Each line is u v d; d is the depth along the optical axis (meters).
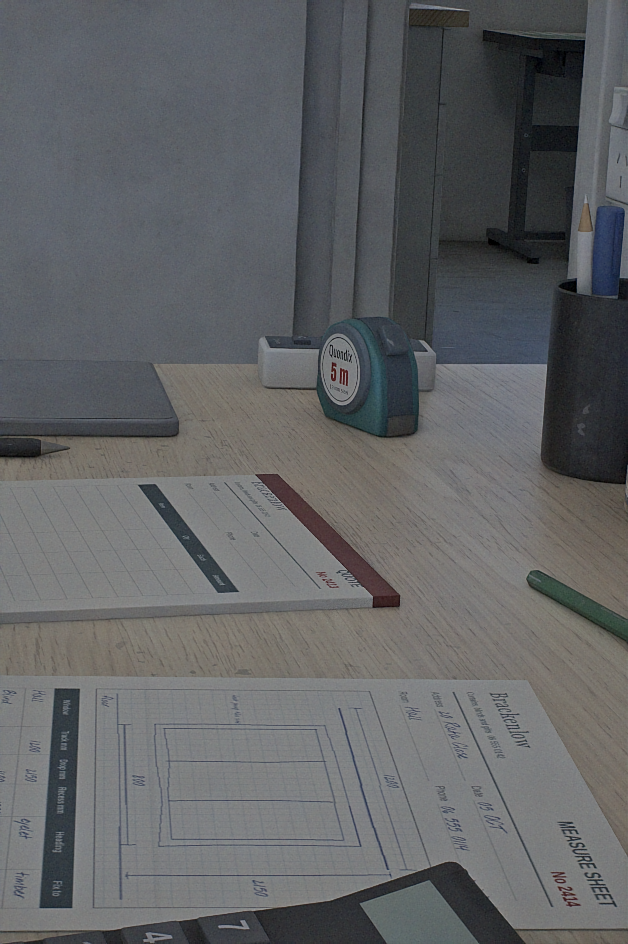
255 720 0.753
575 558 0.979
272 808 0.677
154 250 2.362
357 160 2.412
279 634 0.851
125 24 2.293
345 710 0.767
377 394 1.198
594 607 0.883
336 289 2.446
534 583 0.924
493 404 1.307
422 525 1.023
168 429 1.179
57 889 0.612
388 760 0.722
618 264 1.138
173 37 2.306
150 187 2.343
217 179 2.354
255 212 2.370
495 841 0.660
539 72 7.111
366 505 1.055
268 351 1.316
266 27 2.320
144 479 1.065
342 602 0.886
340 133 2.400
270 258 2.387
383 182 2.438
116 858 0.635
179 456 1.137
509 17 7.410
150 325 2.383
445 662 0.826
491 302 6.258
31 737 0.727
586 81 1.438
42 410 1.186
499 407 1.299
